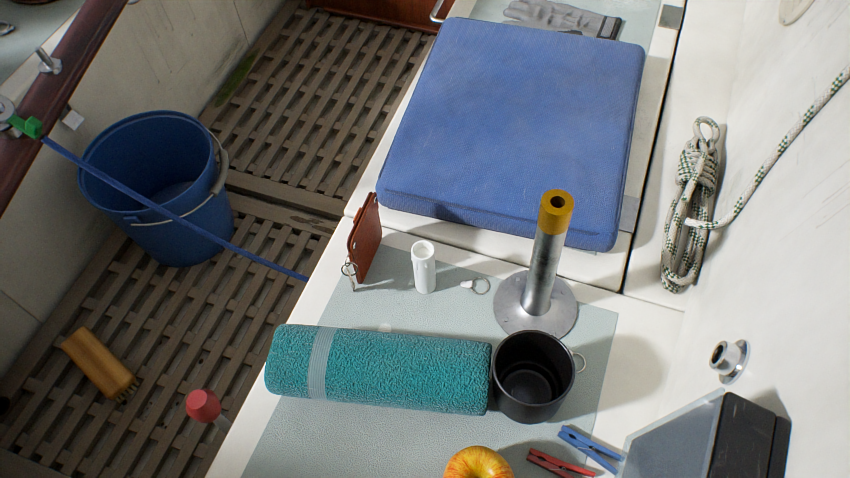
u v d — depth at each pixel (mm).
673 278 778
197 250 1244
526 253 841
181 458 1073
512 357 722
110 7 776
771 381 514
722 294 696
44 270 1212
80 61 753
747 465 438
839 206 539
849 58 655
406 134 895
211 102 1541
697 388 646
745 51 999
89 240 1303
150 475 1060
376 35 1704
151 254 1248
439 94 934
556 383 718
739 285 664
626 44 981
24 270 1167
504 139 880
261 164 1426
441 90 938
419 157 871
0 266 1116
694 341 711
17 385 1158
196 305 1234
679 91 992
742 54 1008
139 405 1127
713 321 686
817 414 437
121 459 1077
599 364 750
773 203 677
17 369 1175
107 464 1081
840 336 453
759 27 979
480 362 671
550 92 926
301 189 1382
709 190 856
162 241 1179
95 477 1062
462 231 864
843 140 589
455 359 674
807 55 761
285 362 682
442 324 787
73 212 1242
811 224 573
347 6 1680
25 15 1165
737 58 1025
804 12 824
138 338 1217
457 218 850
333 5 1694
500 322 783
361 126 1479
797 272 557
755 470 437
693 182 829
